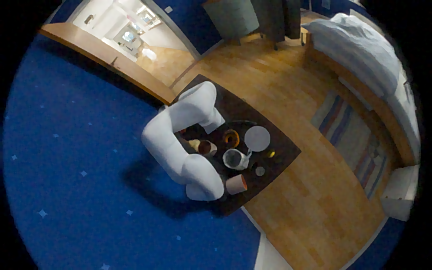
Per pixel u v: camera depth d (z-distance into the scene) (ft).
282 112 3.201
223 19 3.186
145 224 0.920
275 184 2.943
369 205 1.038
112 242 0.524
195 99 0.895
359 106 1.700
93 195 0.666
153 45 11.547
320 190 2.261
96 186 0.750
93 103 1.322
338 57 1.217
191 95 0.924
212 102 1.072
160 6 2.092
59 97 0.618
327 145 2.370
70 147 0.657
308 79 2.846
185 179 0.961
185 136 2.545
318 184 2.332
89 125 1.055
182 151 0.979
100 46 1.672
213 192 1.038
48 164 0.339
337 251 1.248
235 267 1.130
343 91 2.090
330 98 2.376
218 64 4.831
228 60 4.618
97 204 0.649
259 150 1.701
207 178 0.972
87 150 0.864
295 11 1.457
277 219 2.670
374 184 1.075
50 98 0.446
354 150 1.802
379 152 1.040
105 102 1.658
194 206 1.756
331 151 2.277
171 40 6.221
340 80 2.085
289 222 2.481
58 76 0.579
